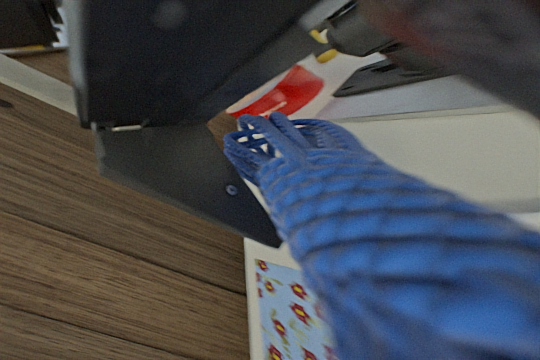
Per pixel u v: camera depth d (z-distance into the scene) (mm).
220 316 224
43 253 197
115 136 57
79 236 224
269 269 180
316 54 360
